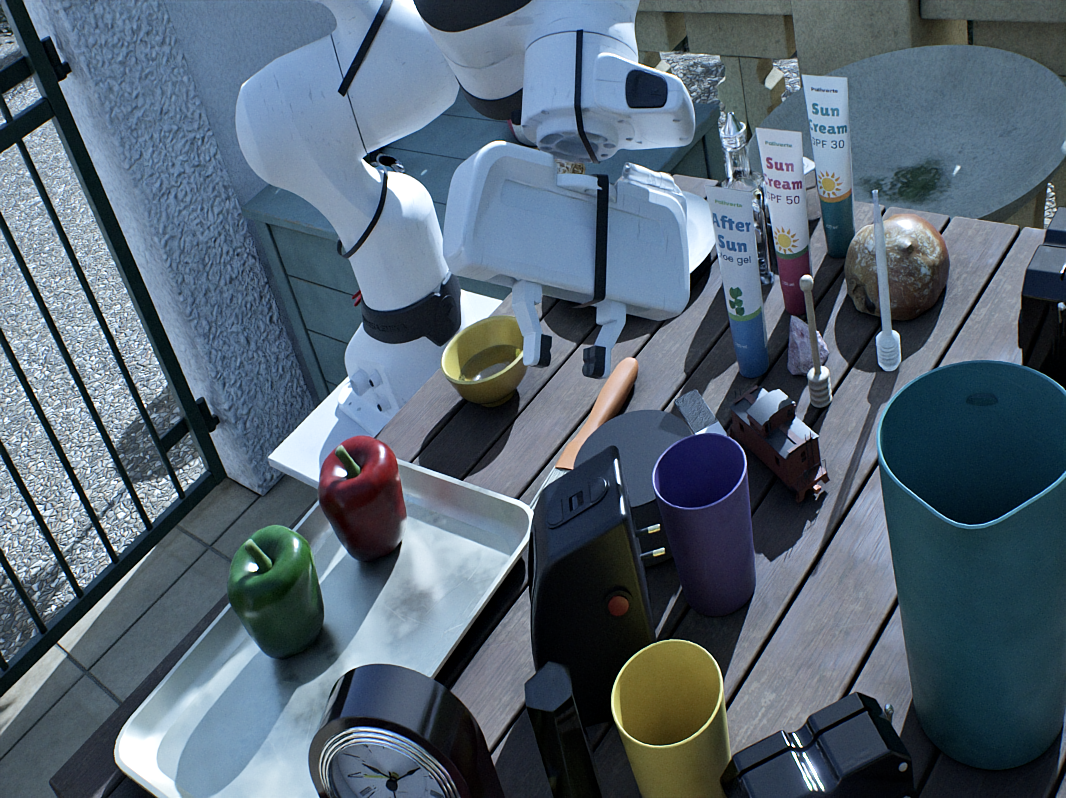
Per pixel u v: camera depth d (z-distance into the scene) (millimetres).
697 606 900
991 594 652
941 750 754
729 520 846
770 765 673
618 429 1000
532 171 792
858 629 848
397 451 1186
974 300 1077
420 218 1252
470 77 902
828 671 830
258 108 1165
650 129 819
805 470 941
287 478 2599
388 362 1311
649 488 934
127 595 2469
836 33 1766
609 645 822
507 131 2194
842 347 1085
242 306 2444
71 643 2411
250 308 2460
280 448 1426
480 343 1225
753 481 993
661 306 846
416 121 1202
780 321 1143
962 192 1468
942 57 1611
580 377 1180
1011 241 1124
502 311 1318
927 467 743
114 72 2143
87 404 2271
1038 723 713
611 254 826
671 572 947
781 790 659
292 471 1386
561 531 796
